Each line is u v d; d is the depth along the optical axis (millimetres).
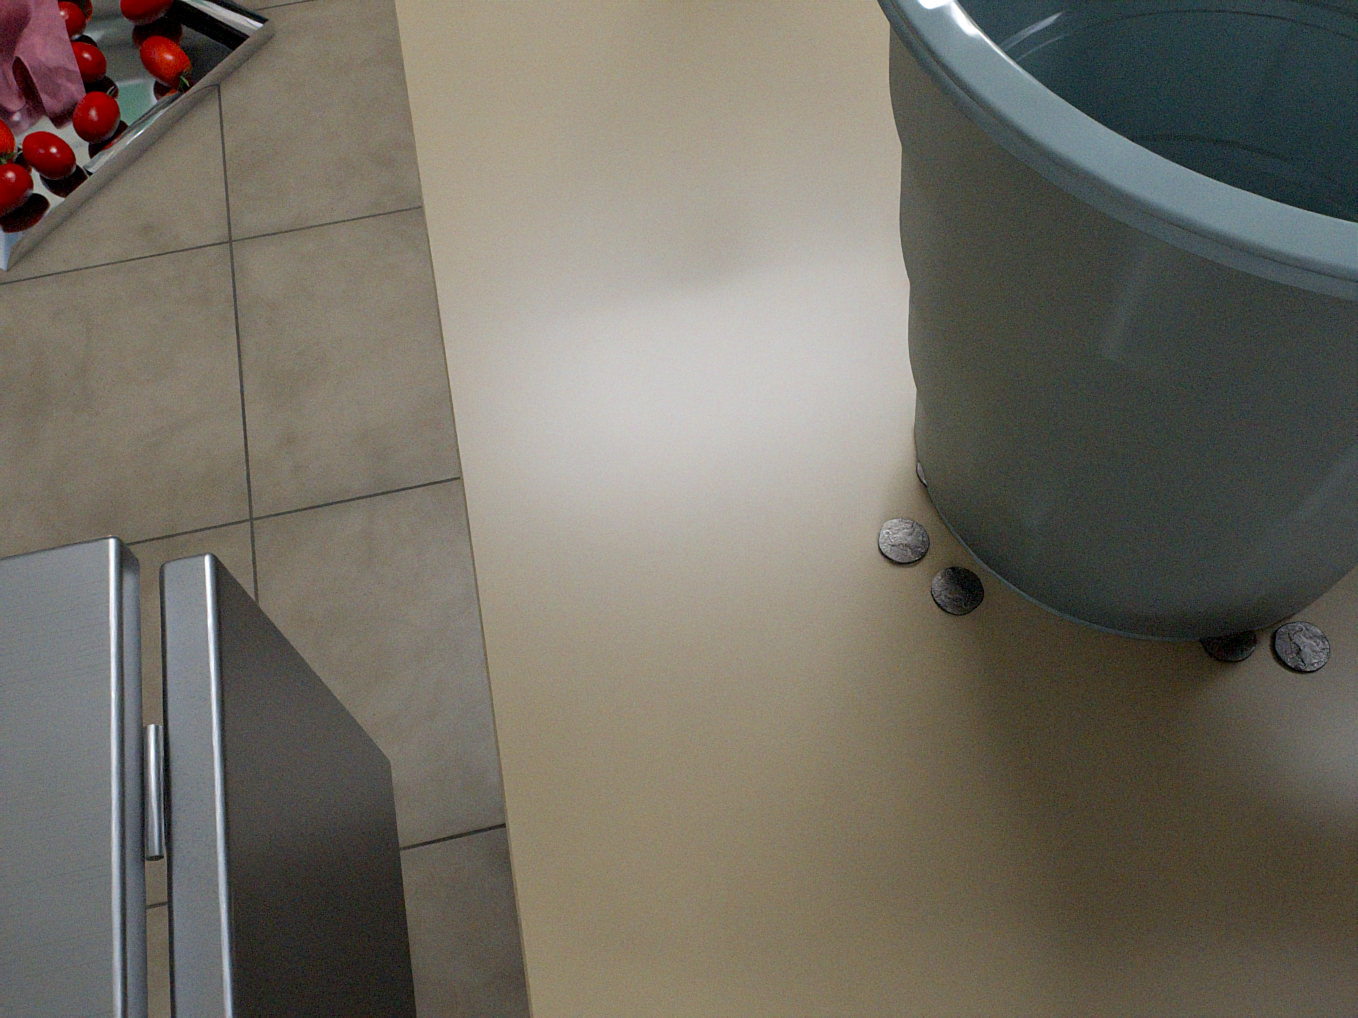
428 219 755
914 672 615
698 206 752
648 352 707
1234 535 497
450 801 1343
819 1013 548
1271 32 597
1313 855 570
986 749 597
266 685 700
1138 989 548
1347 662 609
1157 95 633
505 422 690
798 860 577
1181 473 457
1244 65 614
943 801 587
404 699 1397
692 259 735
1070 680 611
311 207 1719
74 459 1554
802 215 746
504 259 740
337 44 1854
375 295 1649
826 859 577
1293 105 621
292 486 1525
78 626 614
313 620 1444
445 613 1441
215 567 664
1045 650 618
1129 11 594
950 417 553
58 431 1573
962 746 598
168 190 1741
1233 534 497
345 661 1420
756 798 591
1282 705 601
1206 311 374
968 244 432
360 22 1872
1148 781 587
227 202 1728
